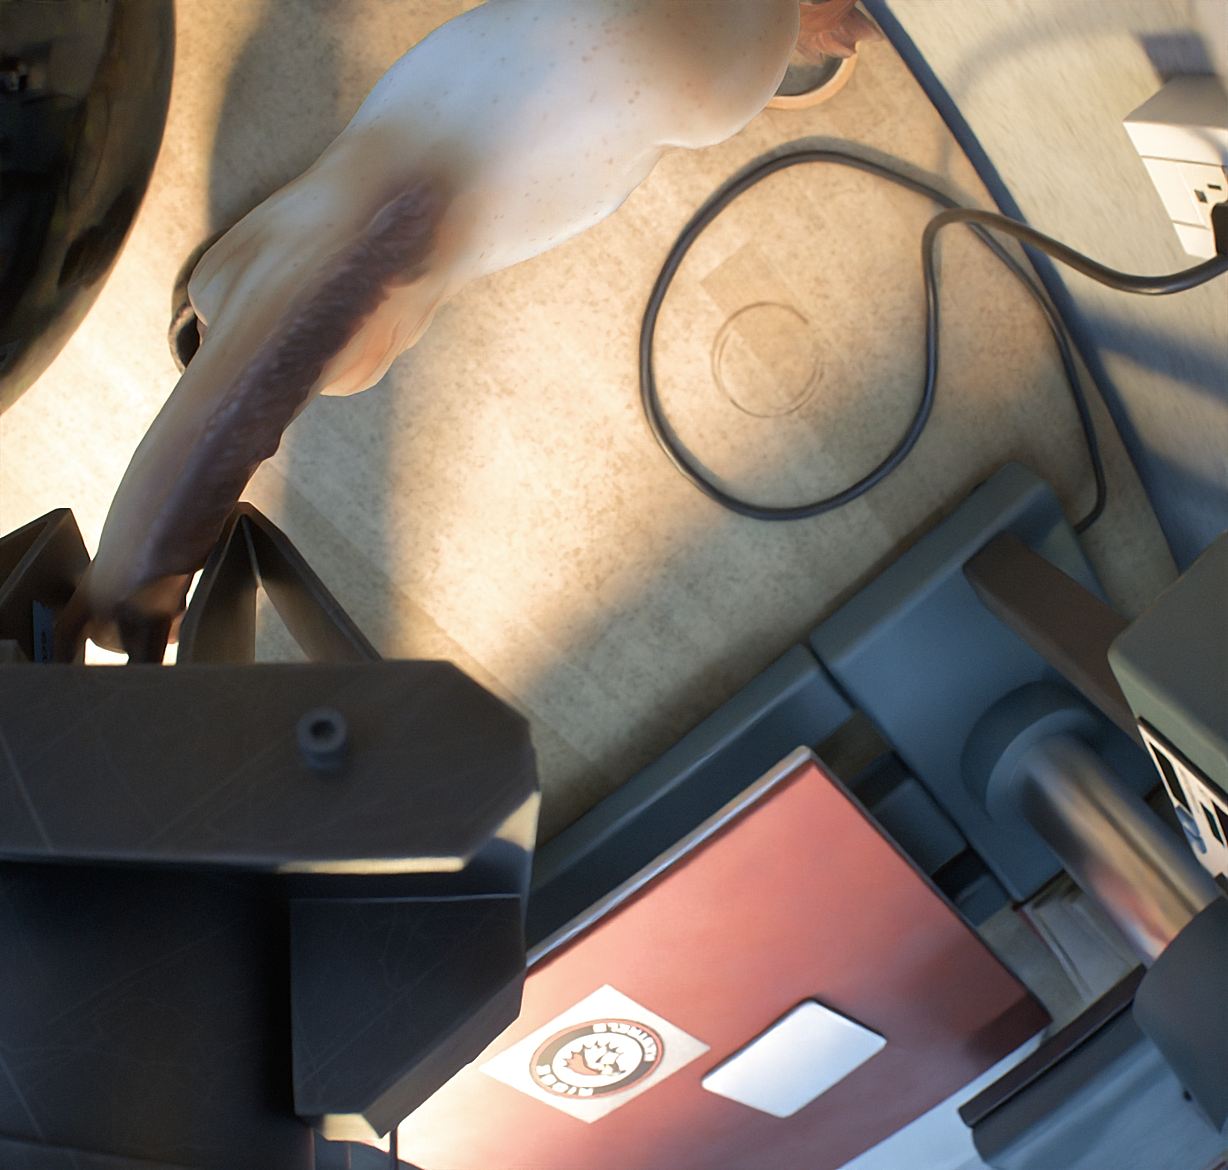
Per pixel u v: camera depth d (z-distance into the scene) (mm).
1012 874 727
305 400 146
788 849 525
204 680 86
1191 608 321
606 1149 618
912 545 651
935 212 560
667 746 674
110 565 131
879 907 563
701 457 595
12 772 76
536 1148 603
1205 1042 383
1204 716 288
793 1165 681
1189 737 296
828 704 626
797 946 561
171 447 130
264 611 576
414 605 595
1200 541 688
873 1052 622
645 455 587
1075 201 510
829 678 620
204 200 473
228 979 93
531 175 158
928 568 604
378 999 99
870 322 581
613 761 670
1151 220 450
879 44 510
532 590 607
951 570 595
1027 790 604
